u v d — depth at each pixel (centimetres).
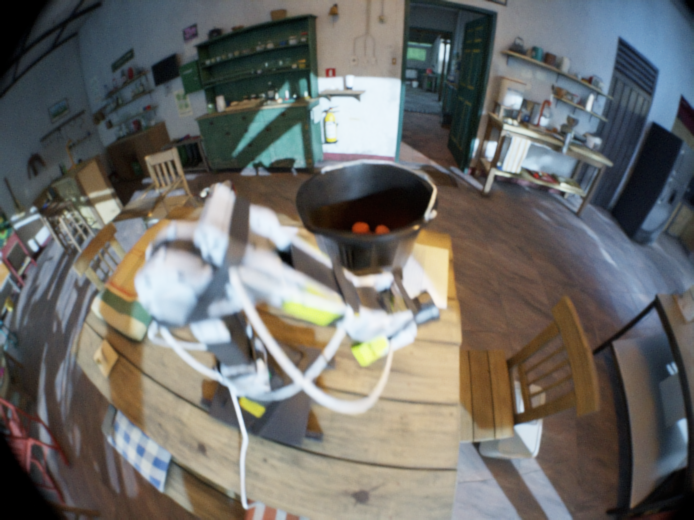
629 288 152.8
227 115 227.3
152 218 130.6
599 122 186.4
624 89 138.6
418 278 70.4
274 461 35.1
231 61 212.9
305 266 23.5
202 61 195.1
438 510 27.8
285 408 41.8
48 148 149.6
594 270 172.0
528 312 145.2
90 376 35.9
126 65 186.2
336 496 30.8
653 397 59.5
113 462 50.9
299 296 19.2
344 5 165.2
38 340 77.7
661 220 165.6
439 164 307.2
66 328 103.9
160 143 280.7
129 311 49.0
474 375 77.6
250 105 221.2
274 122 232.1
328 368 51.3
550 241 200.4
